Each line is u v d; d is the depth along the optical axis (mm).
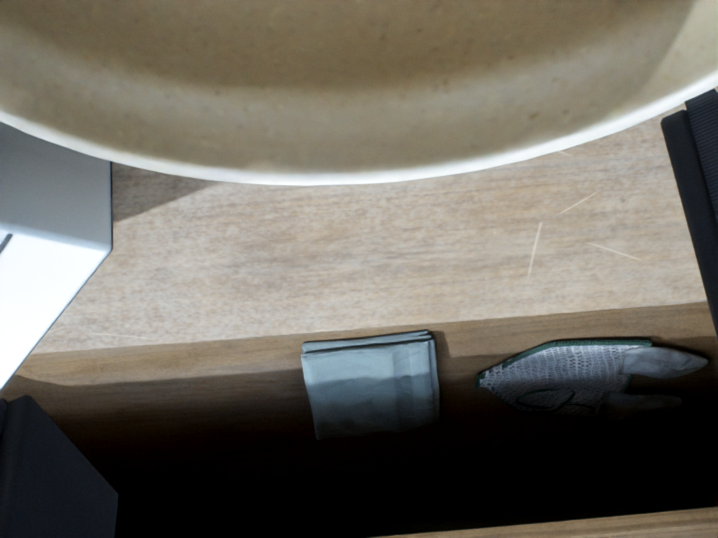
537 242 530
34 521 125
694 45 293
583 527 1742
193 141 300
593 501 2254
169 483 2223
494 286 549
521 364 2017
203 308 547
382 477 2254
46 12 294
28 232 428
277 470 2214
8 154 435
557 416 2150
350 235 519
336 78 311
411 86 309
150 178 488
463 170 305
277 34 314
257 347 1955
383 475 2249
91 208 439
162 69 303
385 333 1951
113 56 299
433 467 2241
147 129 298
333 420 2050
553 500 2256
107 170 448
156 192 494
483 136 305
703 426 2206
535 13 310
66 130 289
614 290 557
